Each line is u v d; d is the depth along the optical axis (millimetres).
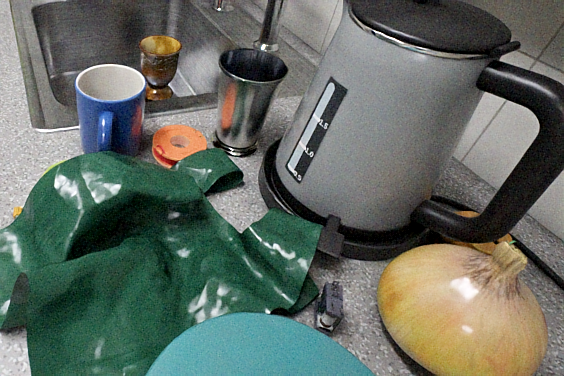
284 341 270
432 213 375
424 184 367
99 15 916
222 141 521
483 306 280
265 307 337
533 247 432
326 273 395
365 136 349
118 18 934
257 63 503
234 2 905
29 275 287
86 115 452
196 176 465
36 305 288
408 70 310
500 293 279
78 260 312
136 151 499
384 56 317
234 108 473
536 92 282
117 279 326
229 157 516
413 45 302
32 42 718
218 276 367
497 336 275
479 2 478
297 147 411
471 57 296
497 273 279
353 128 353
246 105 463
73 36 925
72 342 300
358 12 333
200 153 483
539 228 452
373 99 333
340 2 678
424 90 313
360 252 399
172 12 958
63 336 300
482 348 277
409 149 341
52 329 297
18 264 382
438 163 356
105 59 982
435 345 291
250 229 376
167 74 855
